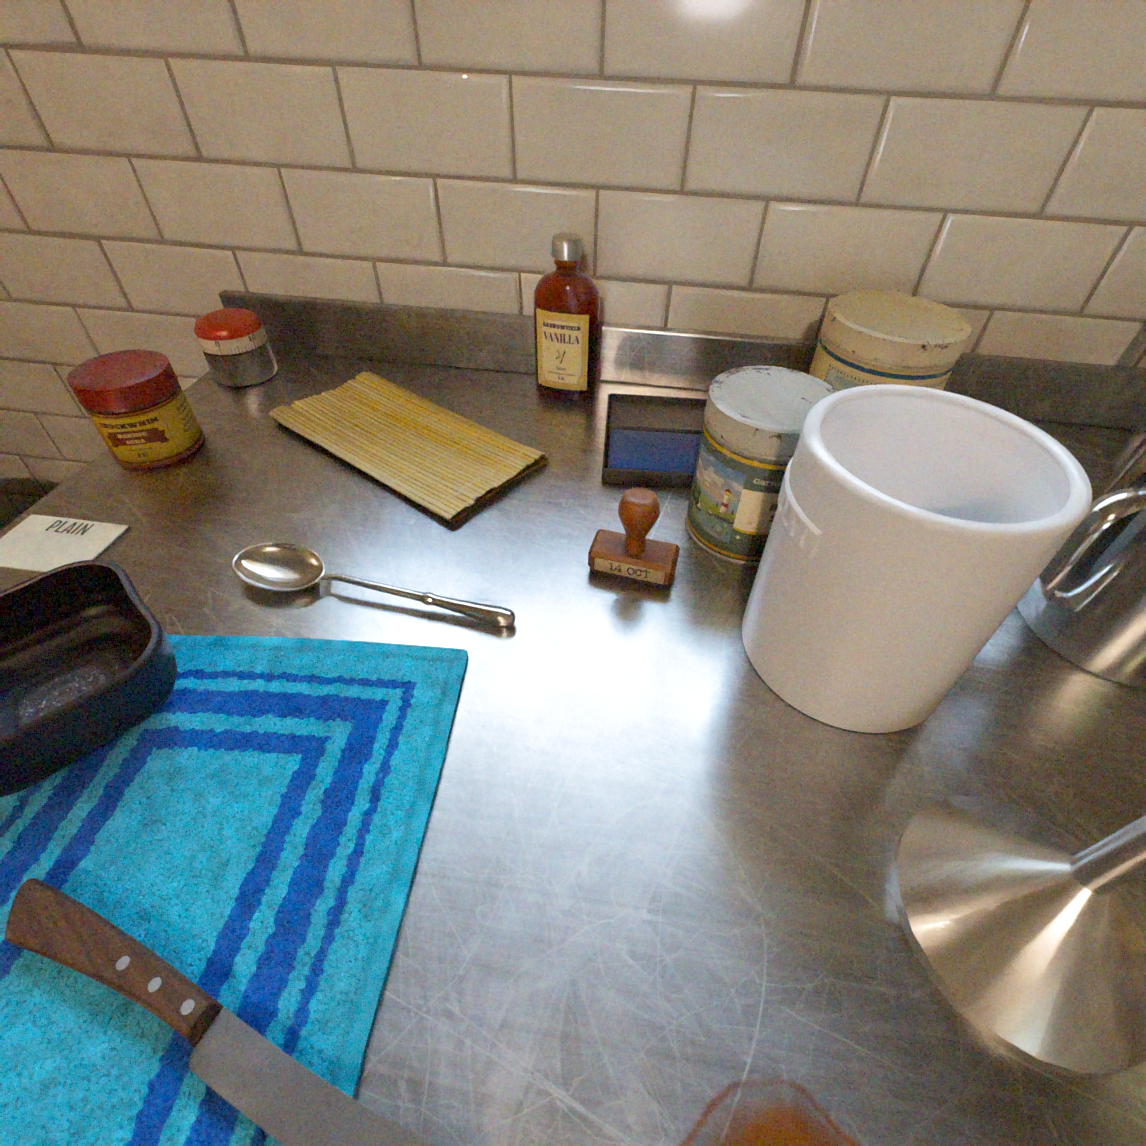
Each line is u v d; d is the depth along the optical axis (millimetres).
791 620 325
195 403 585
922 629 280
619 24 458
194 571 421
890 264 543
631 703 353
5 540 434
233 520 461
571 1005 247
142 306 674
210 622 388
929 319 460
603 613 404
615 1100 226
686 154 510
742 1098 228
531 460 511
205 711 336
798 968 259
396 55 489
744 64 464
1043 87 449
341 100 517
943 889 264
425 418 562
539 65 481
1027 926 239
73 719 279
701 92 479
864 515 260
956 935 253
